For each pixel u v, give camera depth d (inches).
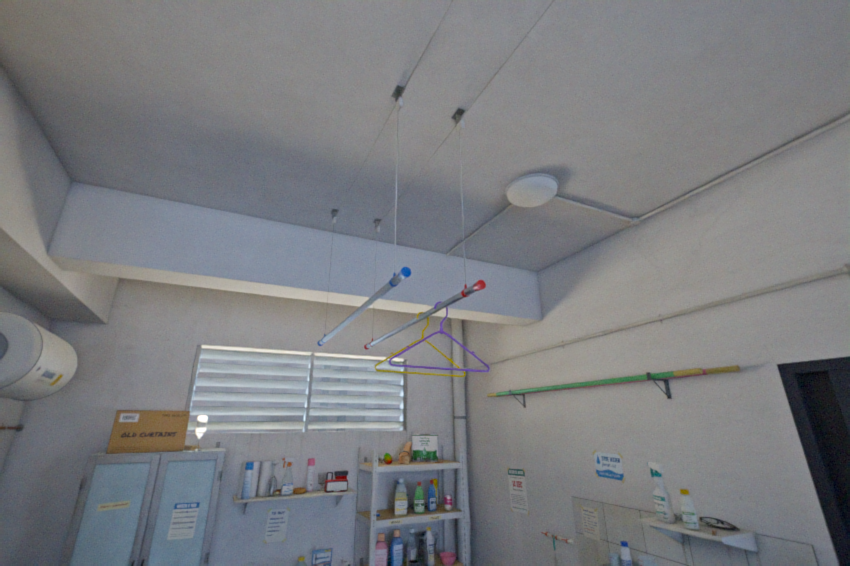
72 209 78.77
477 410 147.63
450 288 112.04
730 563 70.99
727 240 79.09
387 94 59.49
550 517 109.32
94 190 81.42
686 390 81.97
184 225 86.75
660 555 81.77
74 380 108.84
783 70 56.11
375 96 59.84
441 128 66.32
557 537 105.16
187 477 99.40
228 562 111.12
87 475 91.50
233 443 120.11
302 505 122.95
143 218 83.70
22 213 64.87
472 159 74.06
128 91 58.90
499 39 51.17
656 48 52.60
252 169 76.65
